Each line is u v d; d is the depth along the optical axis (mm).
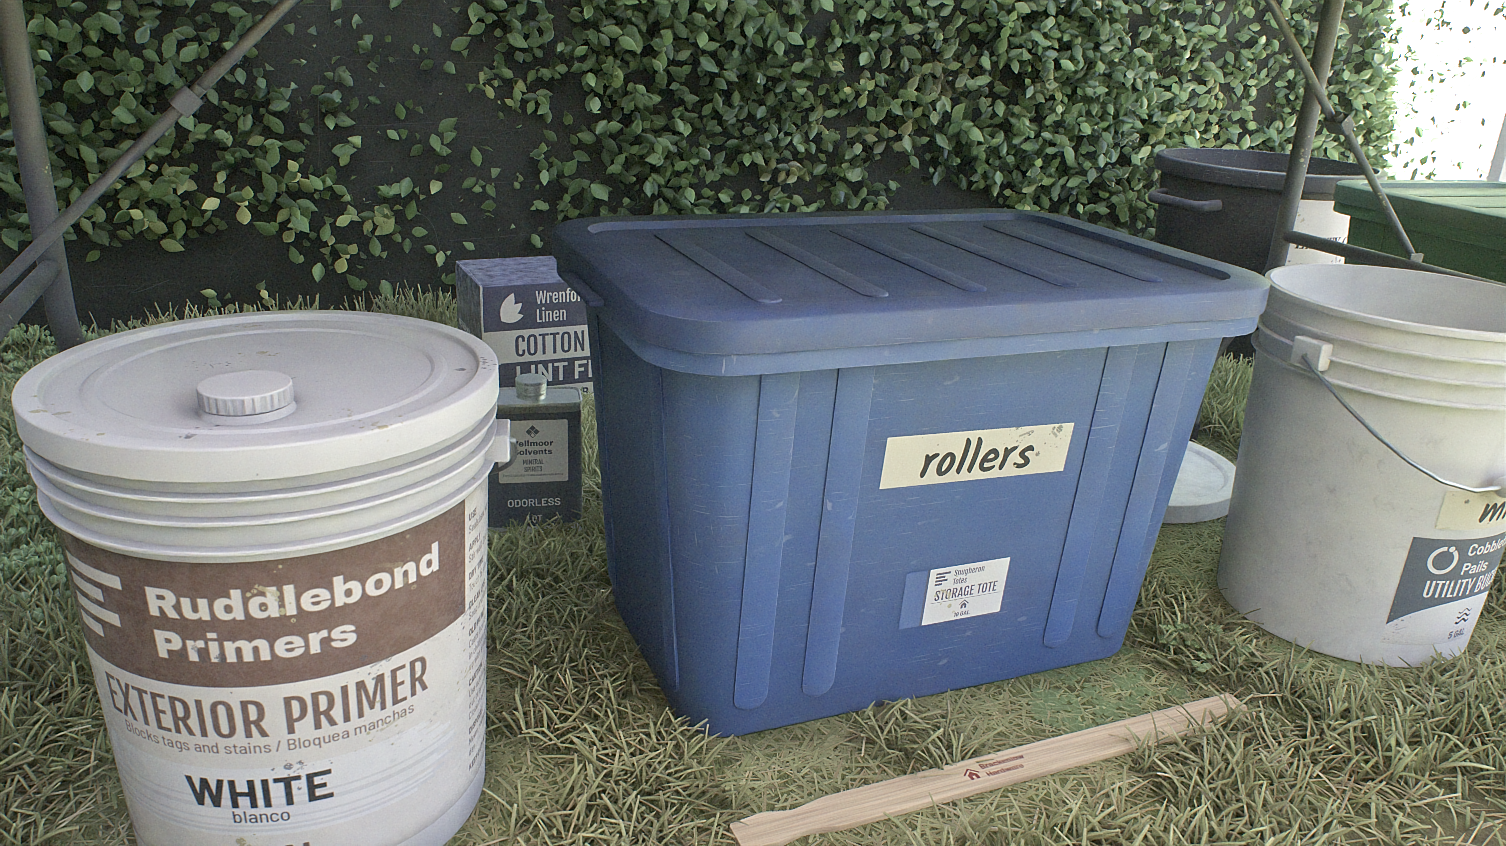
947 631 1032
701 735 956
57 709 976
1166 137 2541
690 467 870
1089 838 869
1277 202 2031
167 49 1781
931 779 938
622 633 1139
